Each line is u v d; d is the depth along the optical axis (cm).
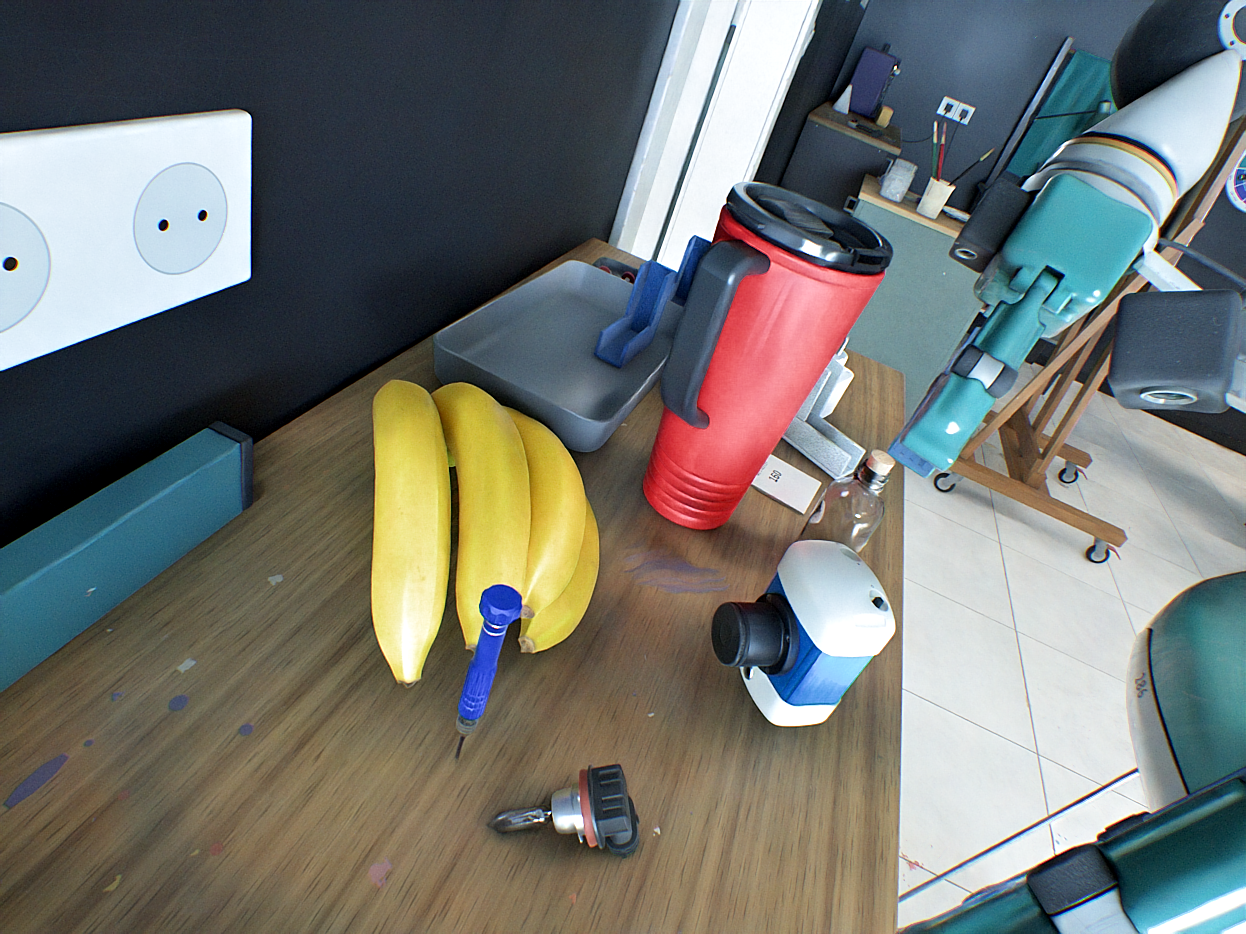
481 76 50.1
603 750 33.5
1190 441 390.2
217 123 30.3
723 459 44.3
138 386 33.6
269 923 24.2
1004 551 235.6
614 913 27.9
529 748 32.5
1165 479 332.5
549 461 38.1
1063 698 185.2
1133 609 231.0
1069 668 196.1
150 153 27.9
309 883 25.6
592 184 83.0
